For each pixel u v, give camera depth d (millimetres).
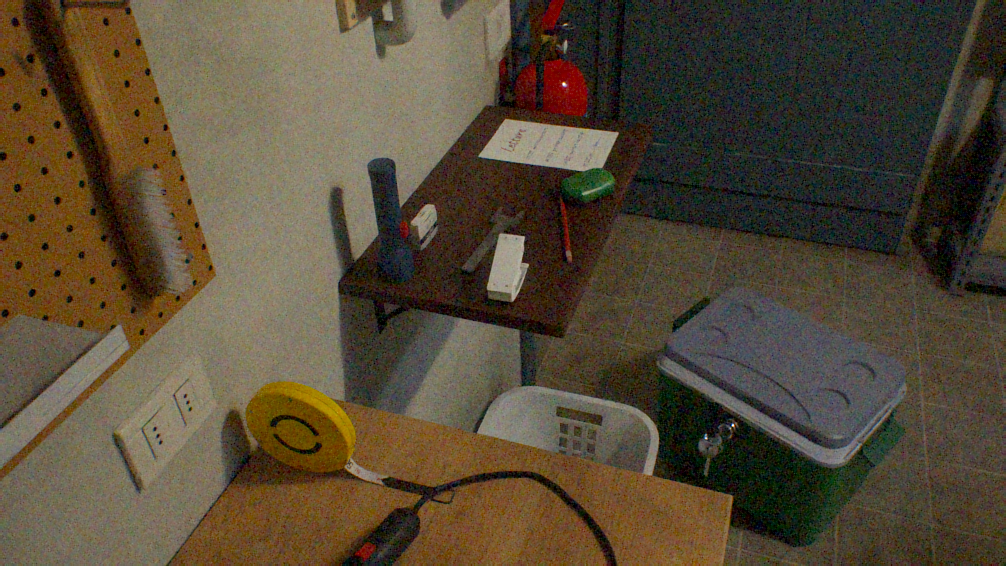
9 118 569
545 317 1031
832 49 2410
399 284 1096
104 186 660
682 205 2884
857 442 1690
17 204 587
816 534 1837
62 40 576
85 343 574
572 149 1382
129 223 666
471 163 1355
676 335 1885
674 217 2924
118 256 688
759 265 2711
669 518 880
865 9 2318
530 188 1285
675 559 840
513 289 1039
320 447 911
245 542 873
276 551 863
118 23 645
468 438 979
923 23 2291
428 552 855
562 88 1521
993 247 2521
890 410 1752
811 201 2714
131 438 762
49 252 621
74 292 650
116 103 657
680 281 2655
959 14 2250
